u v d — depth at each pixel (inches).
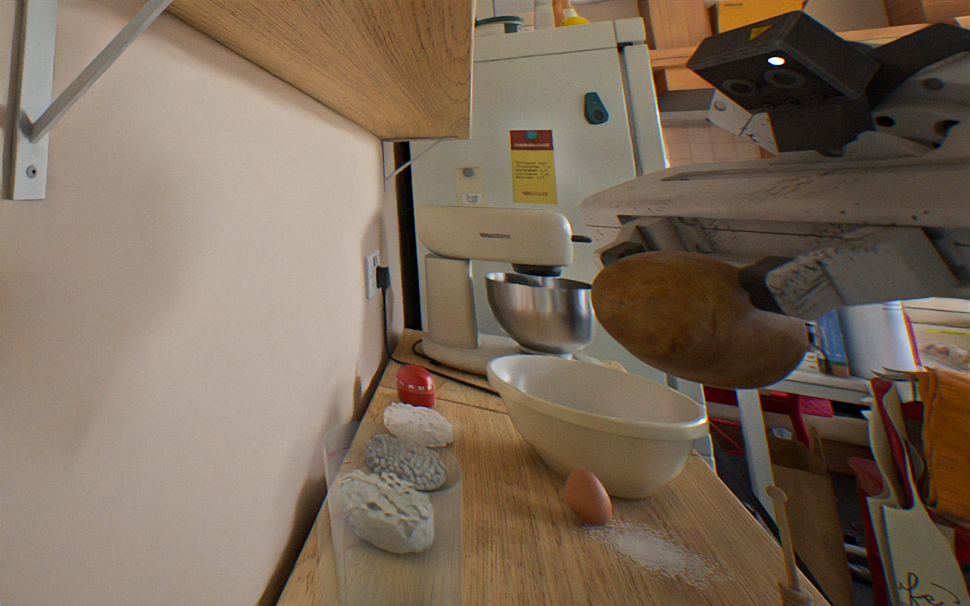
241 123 19.75
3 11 9.72
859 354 56.44
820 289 6.88
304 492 22.91
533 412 25.01
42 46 10.30
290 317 23.08
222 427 16.36
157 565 12.69
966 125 7.46
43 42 10.34
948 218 6.34
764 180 9.30
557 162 51.75
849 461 59.07
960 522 47.39
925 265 6.54
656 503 23.32
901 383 48.62
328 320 28.84
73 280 10.83
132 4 13.66
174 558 13.37
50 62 10.47
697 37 114.79
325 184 30.66
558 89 52.70
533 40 54.62
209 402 15.72
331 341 29.06
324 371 27.31
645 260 7.96
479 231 42.11
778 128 9.39
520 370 30.44
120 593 11.38
